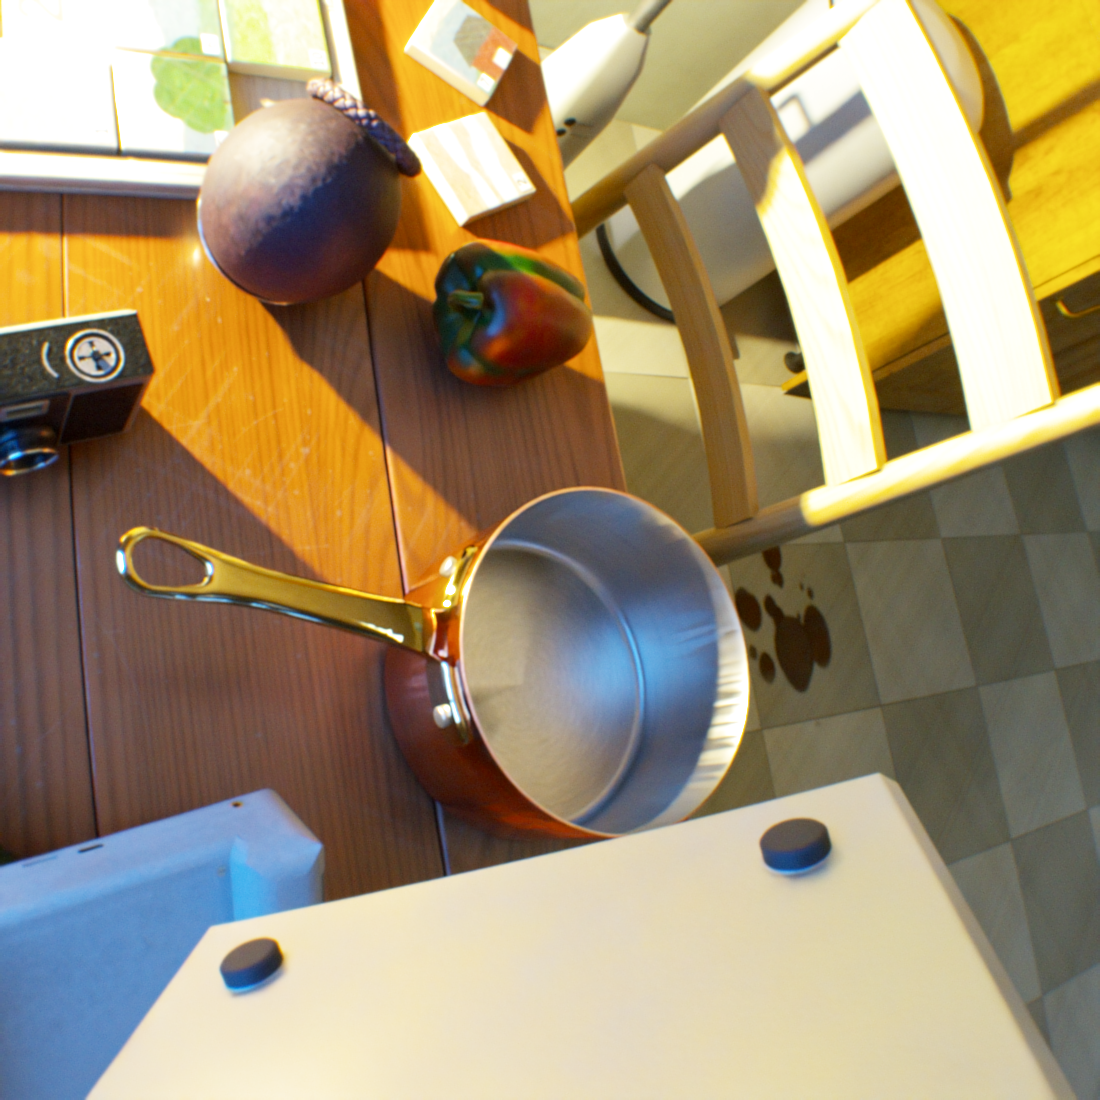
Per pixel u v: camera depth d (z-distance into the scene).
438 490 0.540
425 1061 0.070
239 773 0.445
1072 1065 1.798
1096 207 1.320
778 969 0.068
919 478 0.720
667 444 1.666
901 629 1.853
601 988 0.073
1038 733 2.001
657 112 1.824
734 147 0.838
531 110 0.657
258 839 0.340
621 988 0.072
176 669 0.443
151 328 0.479
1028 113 1.399
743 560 1.684
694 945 0.075
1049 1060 0.053
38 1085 0.313
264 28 0.543
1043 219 1.391
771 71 0.793
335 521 0.503
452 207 0.593
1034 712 2.013
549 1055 0.067
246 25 0.537
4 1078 0.304
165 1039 0.083
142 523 0.452
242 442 0.489
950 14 1.500
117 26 0.494
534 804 0.418
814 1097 0.055
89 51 0.482
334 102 0.431
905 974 0.063
